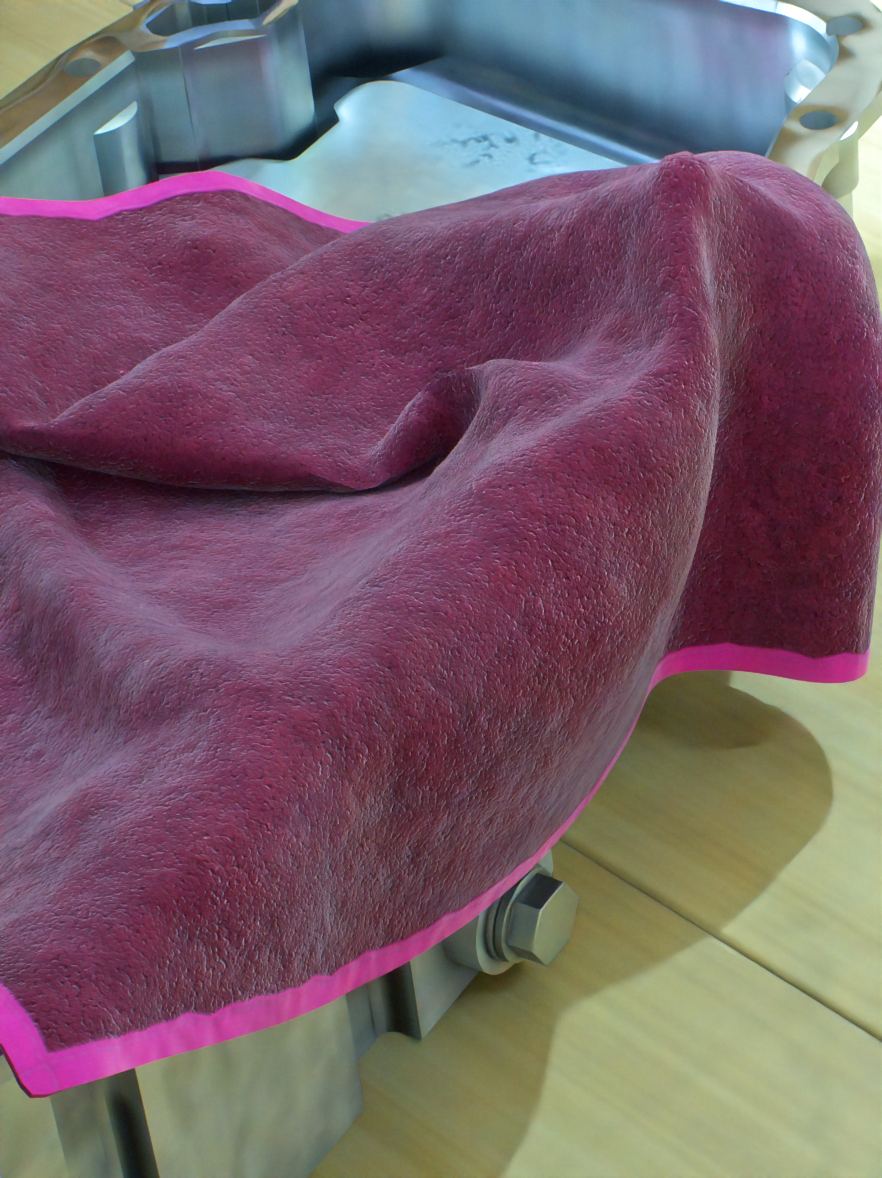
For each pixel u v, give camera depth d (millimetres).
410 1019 769
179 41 879
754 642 815
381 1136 751
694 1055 764
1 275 802
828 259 782
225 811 649
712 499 800
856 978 780
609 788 834
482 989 784
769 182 789
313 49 930
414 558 705
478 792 708
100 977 620
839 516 800
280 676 674
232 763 658
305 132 911
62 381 785
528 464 719
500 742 707
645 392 732
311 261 816
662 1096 755
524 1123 752
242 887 648
